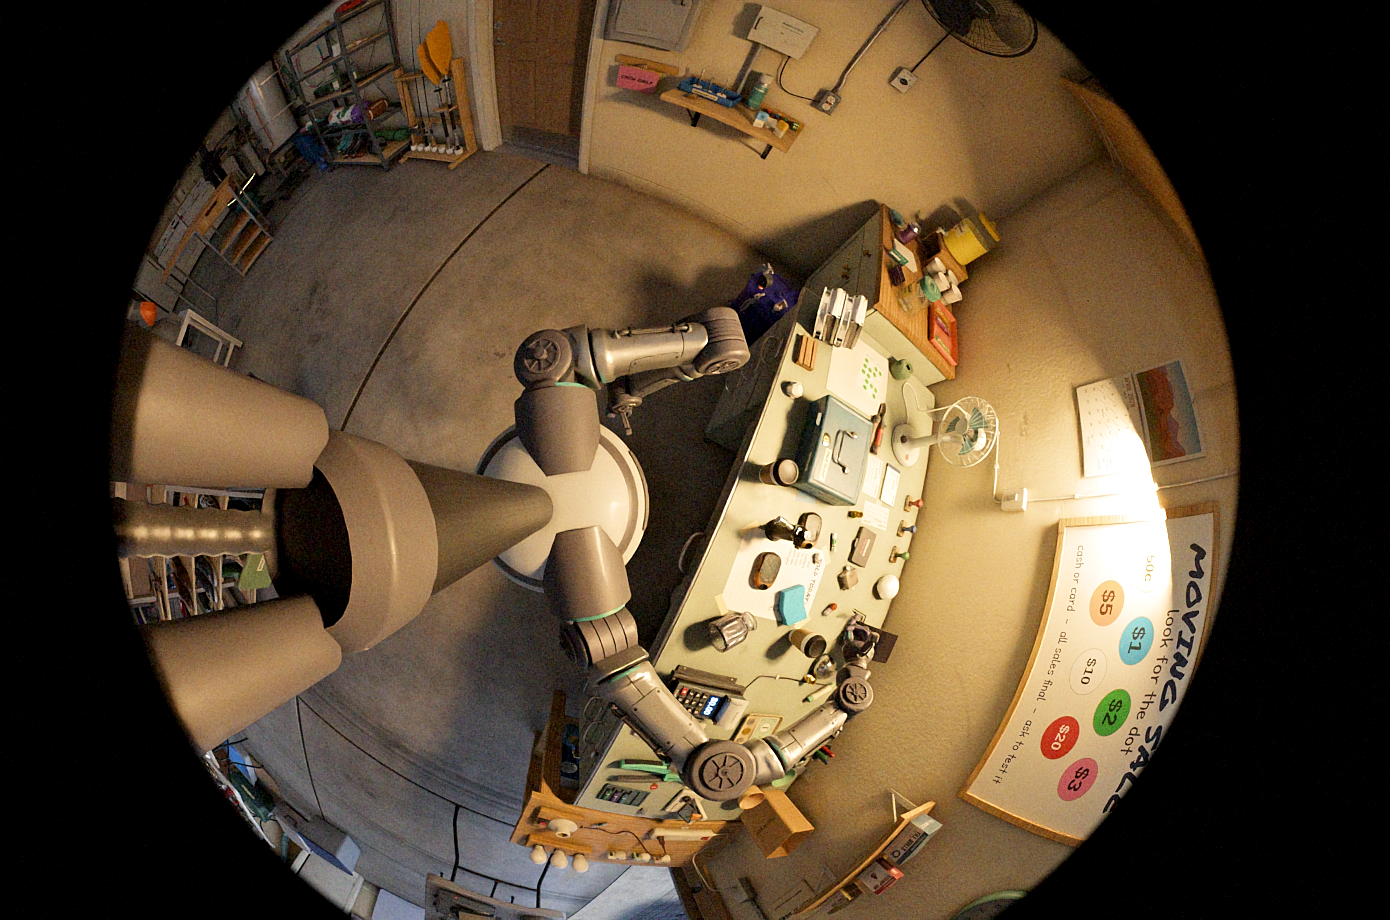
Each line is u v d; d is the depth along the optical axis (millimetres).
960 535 745
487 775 1043
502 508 153
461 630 1196
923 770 400
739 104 909
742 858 554
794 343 894
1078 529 352
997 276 802
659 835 569
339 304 1174
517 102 1171
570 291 1537
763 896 335
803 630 742
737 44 620
